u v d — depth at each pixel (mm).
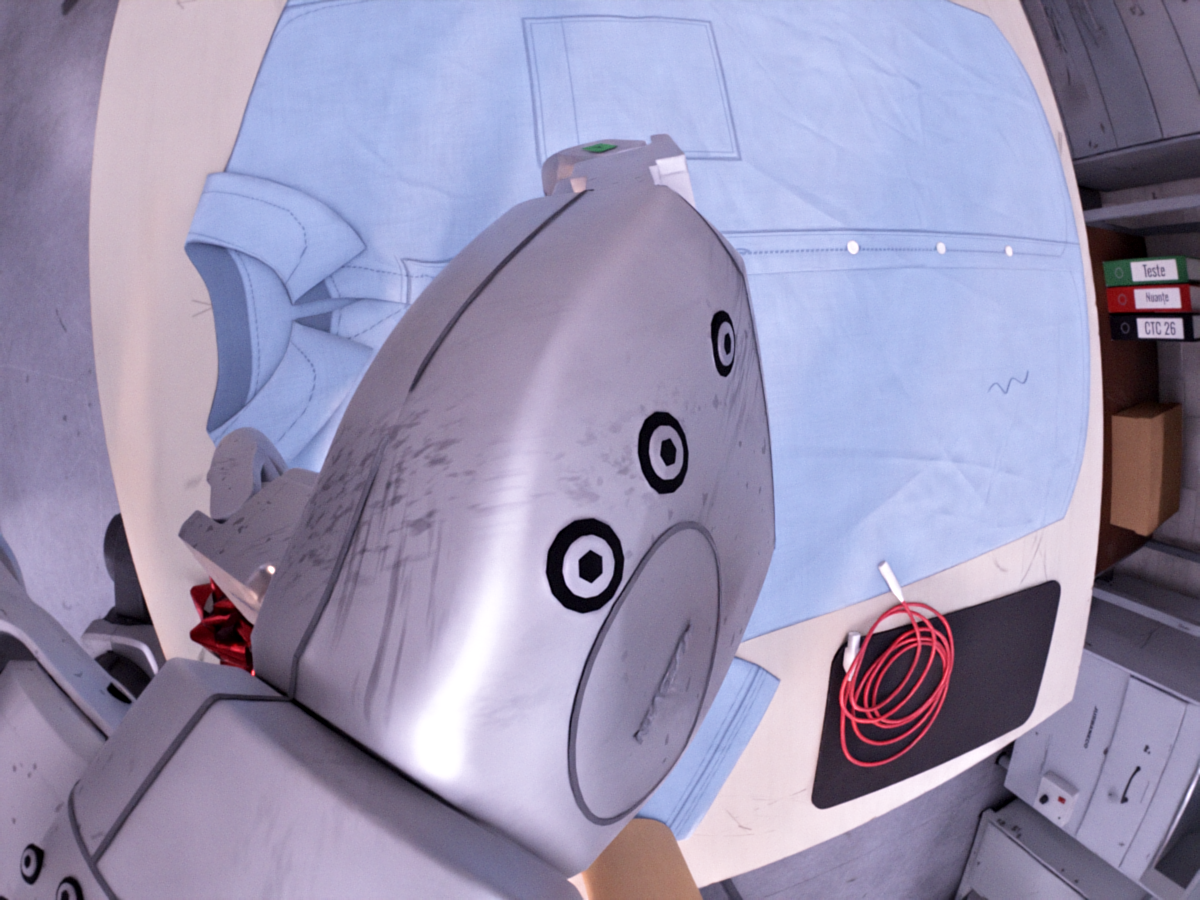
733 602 89
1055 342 465
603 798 58
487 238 75
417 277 337
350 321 332
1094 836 1171
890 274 411
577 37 337
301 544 56
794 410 406
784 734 449
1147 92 846
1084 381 481
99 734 54
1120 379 1366
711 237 76
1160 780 977
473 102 330
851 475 424
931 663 473
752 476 90
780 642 434
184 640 334
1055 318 462
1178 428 1270
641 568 57
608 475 54
